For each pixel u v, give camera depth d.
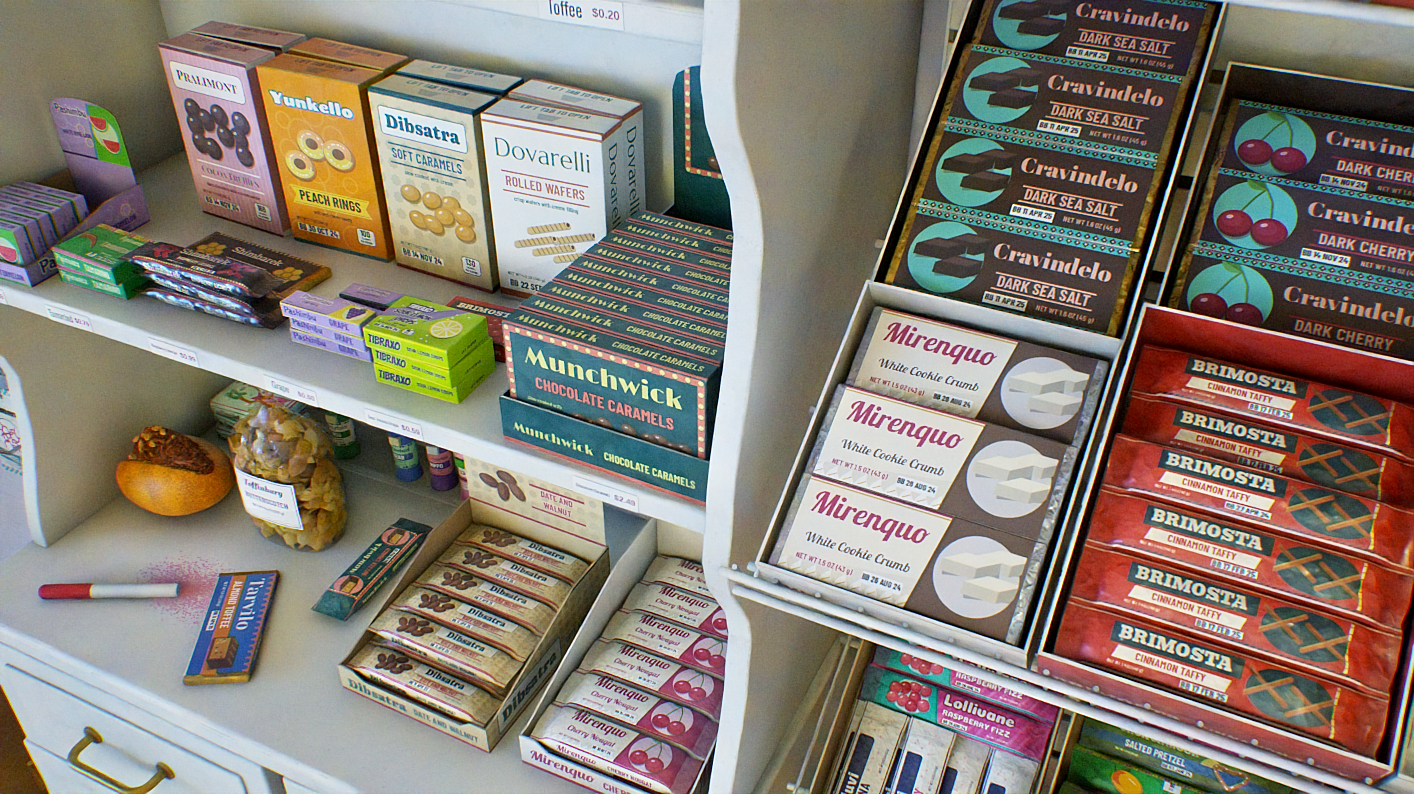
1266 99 0.760
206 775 1.127
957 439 0.679
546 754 1.017
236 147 1.088
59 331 1.204
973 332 0.714
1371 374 0.647
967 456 0.674
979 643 0.637
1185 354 0.678
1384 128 0.728
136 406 1.316
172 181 1.220
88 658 1.136
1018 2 0.785
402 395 0.920
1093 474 0.639
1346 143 0.729
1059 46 0.767
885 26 0.808
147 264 0.998
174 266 0.988
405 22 1.086
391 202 1.042
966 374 0.704
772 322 0.755
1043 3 0.780
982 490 0.664
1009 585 0.639
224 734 1.069
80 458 1.266
